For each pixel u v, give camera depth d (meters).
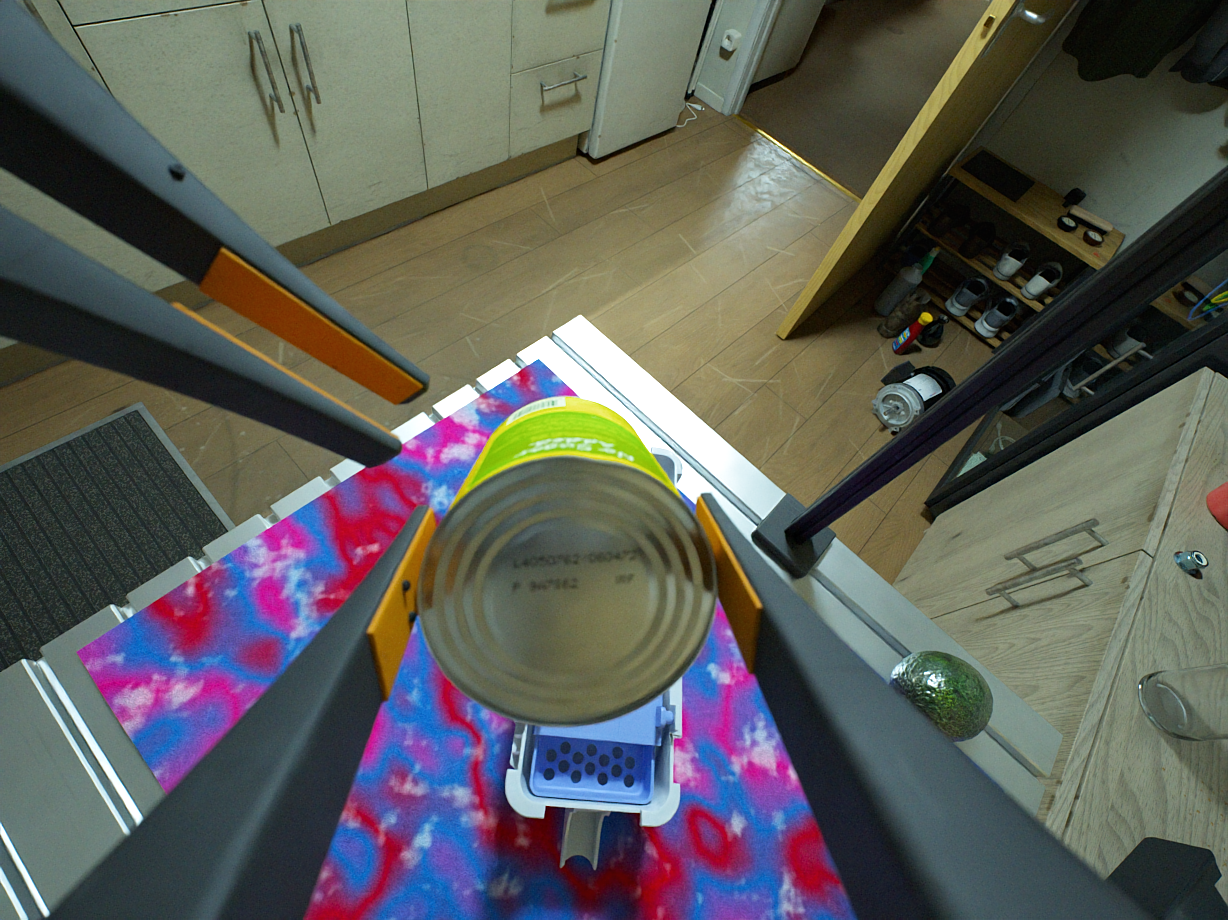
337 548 0.425
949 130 1.578
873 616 0.487
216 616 0.386
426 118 1.618
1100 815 0.555
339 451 0.139
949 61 3.680
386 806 0.350
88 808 0.325
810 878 0.375
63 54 0.104
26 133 0.101
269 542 0.418
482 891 0.338
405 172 1.694
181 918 0.058
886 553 1.611
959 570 1.184
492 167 2.022
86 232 1.212
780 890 0.368
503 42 1.627
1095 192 1.935
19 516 1.216
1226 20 1.449
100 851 0.317
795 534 0.497
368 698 0.103
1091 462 1.076
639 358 1.809
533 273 1.914
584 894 0.347
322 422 0.127
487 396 0.522
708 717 0.415
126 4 1.014
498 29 1.586
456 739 0.376
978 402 0.308
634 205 2.220
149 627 0.375
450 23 1.473
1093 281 0.242
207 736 0.351
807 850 0.383
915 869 0.063
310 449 1.430
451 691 0.390
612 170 2.312
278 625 0.390
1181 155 1.744
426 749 0.370
